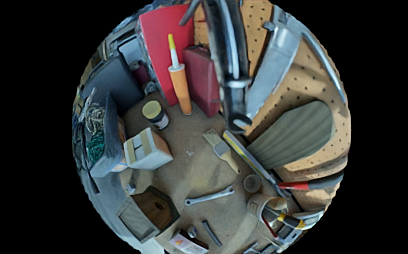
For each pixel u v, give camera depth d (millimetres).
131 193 236
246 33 119
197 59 205
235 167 302
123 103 355
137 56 479
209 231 194
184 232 189
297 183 165
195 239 178
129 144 198
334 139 73
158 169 293
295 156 166
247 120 173
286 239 105
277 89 152
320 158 114
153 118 291
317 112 93
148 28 119
